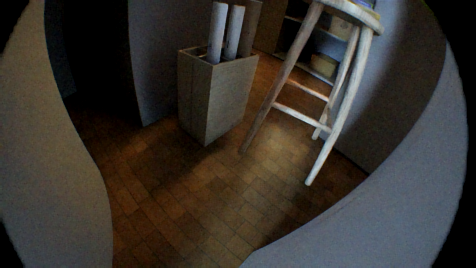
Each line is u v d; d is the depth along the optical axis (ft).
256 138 2.533
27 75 0.384
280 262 0.598
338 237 0.355
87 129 2.092
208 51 1.516
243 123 2.729
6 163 0.231
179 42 1.953
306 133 2.831
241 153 2.258
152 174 1.838
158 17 1.506
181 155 2.102
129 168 1.825
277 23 4.863
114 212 1.421
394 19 1.035
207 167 2.043
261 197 1.863
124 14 1.278
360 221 0.307
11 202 0.215
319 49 6.176
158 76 2.037
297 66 5.316
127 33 1.394
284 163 2.273
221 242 1.449
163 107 2.431
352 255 0.240
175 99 2.534
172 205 1.633
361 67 1.144
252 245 1.462
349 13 0.867
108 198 1.505
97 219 1.057
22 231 0.230
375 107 1.830
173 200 1.674
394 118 1.658
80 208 0.846
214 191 1.834
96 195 1.194
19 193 0.295
